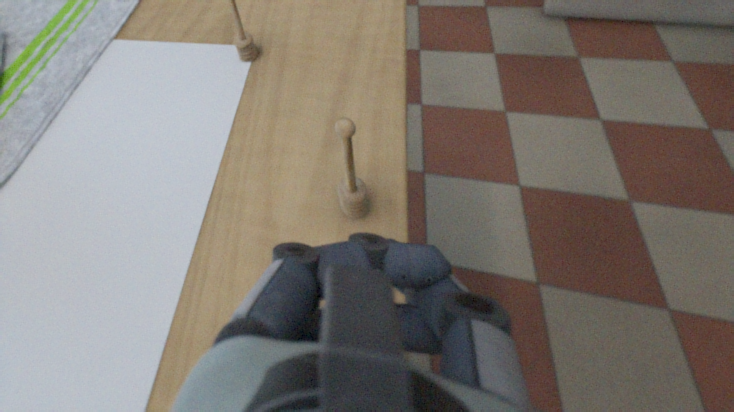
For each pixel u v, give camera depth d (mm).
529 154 1064
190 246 341
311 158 373
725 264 837
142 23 560
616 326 809
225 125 416
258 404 88
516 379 120
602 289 851
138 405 277
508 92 1195
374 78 417
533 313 848
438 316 157
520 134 1104
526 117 1133
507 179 1034
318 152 375
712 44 1163
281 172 370
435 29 1411
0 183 427
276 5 526
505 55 1281
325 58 449
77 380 294
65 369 300
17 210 400
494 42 1323
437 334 157
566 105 1132
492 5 1430
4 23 626
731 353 752
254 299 135
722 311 792
